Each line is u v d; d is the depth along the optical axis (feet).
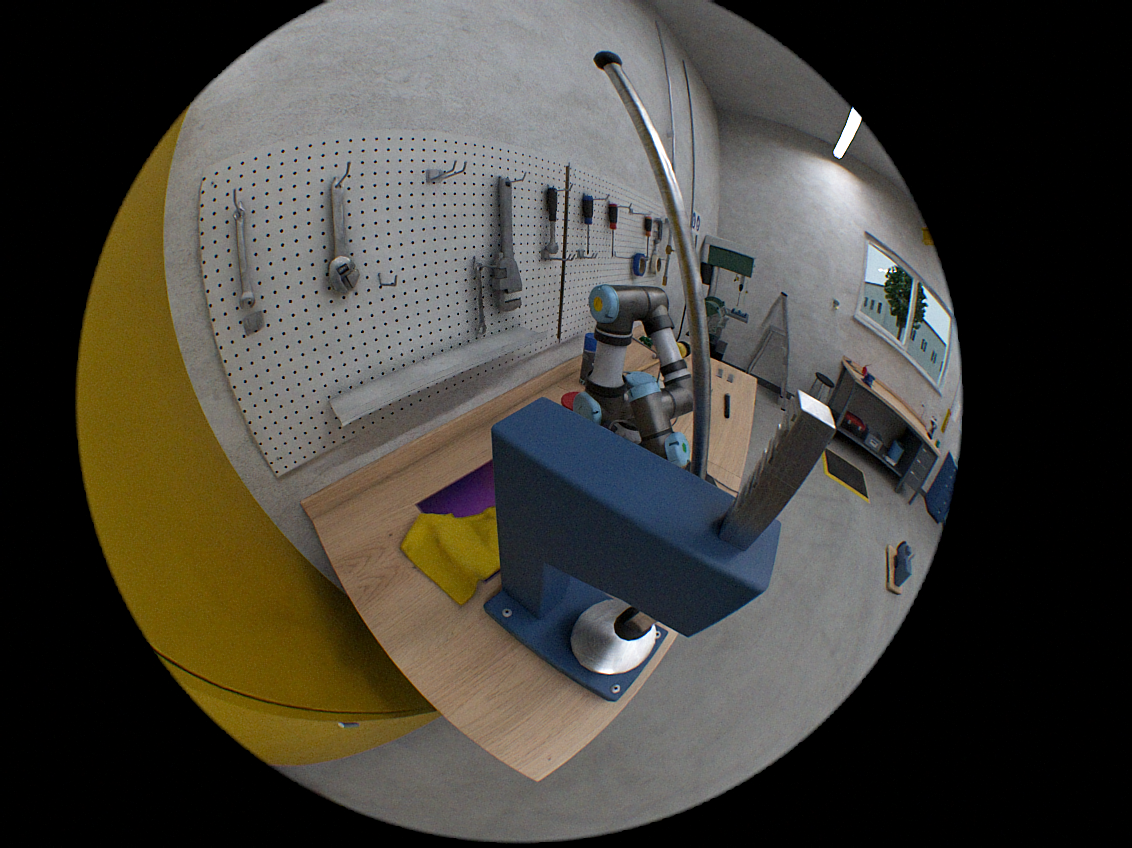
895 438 4.114
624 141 2.670
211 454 0.931
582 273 3.080
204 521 0.582
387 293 1.664
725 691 1.831
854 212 3.147
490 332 2.472
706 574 0.432
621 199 3.042
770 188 5.989
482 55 1.033
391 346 1.849
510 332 2.567
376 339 1.743
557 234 2.534
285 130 0.647
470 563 1.633
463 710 0.840
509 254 2.102
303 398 1.487
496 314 2.435
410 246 1.626
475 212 1.834
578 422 0.802
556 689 0.974
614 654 0.926
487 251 2.079
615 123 2.392
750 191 6.770
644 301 1.709
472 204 1.782
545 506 0.736
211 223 0.605
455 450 2.581
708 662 2.452
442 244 1.784
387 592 1.430
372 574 1.518
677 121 3.446
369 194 1.252
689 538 0.478
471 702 0.891
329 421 1.685
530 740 0.684
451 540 1.765
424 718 1.355
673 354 1.740
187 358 0.805
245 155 0.535
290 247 1.069
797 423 0.299
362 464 2.088
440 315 2.039
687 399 1.653
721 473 2.285
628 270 3.869
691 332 0.613
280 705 0.238
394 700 1.046
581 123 2.081
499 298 2.218
